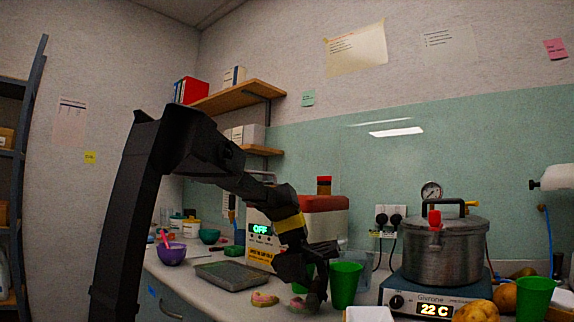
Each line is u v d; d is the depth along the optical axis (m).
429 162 0.826
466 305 0.305
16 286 0.715
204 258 0.952
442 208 0.774
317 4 1.255
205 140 0.224
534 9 0.590
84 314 1.170
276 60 1.393
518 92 0.639
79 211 1.275
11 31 0.922
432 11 0.859
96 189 1.377
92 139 1.377
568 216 0.492
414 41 0.905
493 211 0.661
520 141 0.627
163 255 0.782
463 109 0.764
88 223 1.311
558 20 0.531
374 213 0.932
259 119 1.414
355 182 1.002
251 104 1.454
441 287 0.455
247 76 1.539
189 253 0.975
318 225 0.767
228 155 0.255
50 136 1.166
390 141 0.930
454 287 0.442
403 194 0.872
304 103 1.223
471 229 0.447
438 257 0.468
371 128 0.986
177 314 0.644
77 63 1.292
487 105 0.709
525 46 0.623
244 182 0.340
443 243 0.447
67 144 1.249
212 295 0.600
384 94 0.972
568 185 0.402
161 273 0.719
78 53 1.292
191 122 0.222
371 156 0.972
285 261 0.460
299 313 0.527
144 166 0.193
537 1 0.578
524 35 0.624
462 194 0.737
